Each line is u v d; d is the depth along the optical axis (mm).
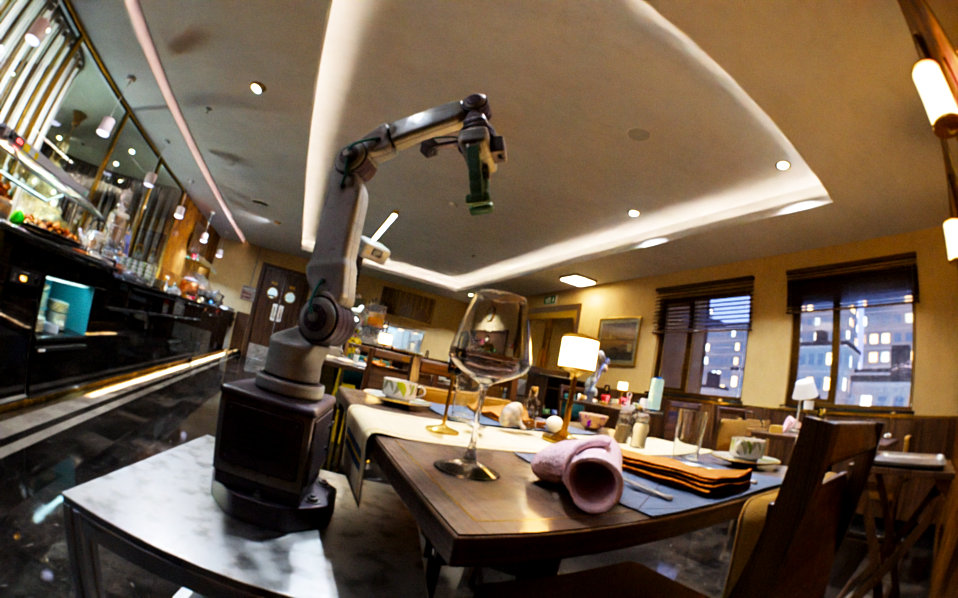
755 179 2600
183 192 4795
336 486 790
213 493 531
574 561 1640
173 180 4440
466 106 669
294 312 8337
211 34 1753
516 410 865
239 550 408
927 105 474
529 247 5643
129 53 1775
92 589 280
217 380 4196
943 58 374
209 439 802
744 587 239
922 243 1769
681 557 1680
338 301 632
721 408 2498
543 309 7056
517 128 2885
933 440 1373
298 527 528
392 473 441
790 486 245
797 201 2395
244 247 7935
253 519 496
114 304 2209
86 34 1449
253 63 2070
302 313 625
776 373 2990
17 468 710
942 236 1577
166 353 3657
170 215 4729
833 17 882
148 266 3156
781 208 2536
